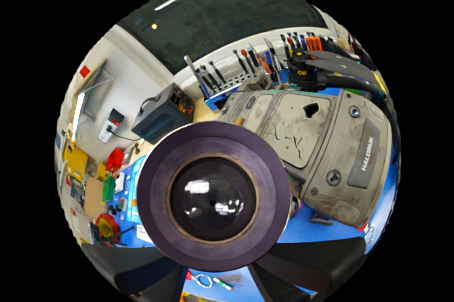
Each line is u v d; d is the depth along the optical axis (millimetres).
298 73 158
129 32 254
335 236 181
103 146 806
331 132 89
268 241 51
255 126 172
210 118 509
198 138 75
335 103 90
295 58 141
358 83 121
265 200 70
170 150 69
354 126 71
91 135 658
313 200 90
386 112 104
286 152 121
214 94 427
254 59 350
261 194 72
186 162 75
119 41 253
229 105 244
